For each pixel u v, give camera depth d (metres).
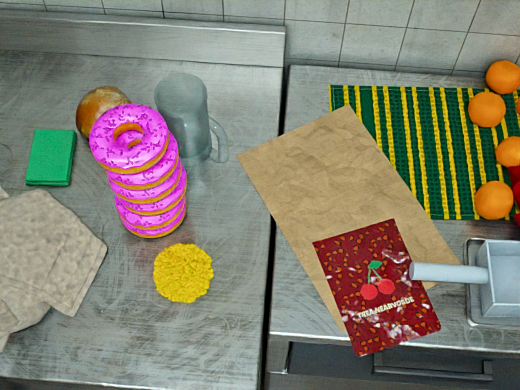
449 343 1.030
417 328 1.038
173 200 1.021
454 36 1.175
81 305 1.057
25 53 1.270
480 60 1.223
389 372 1.062
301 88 1.234
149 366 1.015
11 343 1.030
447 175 1.152
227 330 1.039
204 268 1.074
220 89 1.233
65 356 1.022
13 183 1.150
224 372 1.011
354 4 1.130
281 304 1.057
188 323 1.044
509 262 1.078
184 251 1.087
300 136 1.188
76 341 1.032
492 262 1.078
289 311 1.052
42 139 1.169
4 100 1.224
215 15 1.181
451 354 1.060
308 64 1.275
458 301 1.059
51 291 1.034
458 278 1.017
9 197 1.117
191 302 1.055
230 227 1.114
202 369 1.013
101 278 1.076
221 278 1.076
